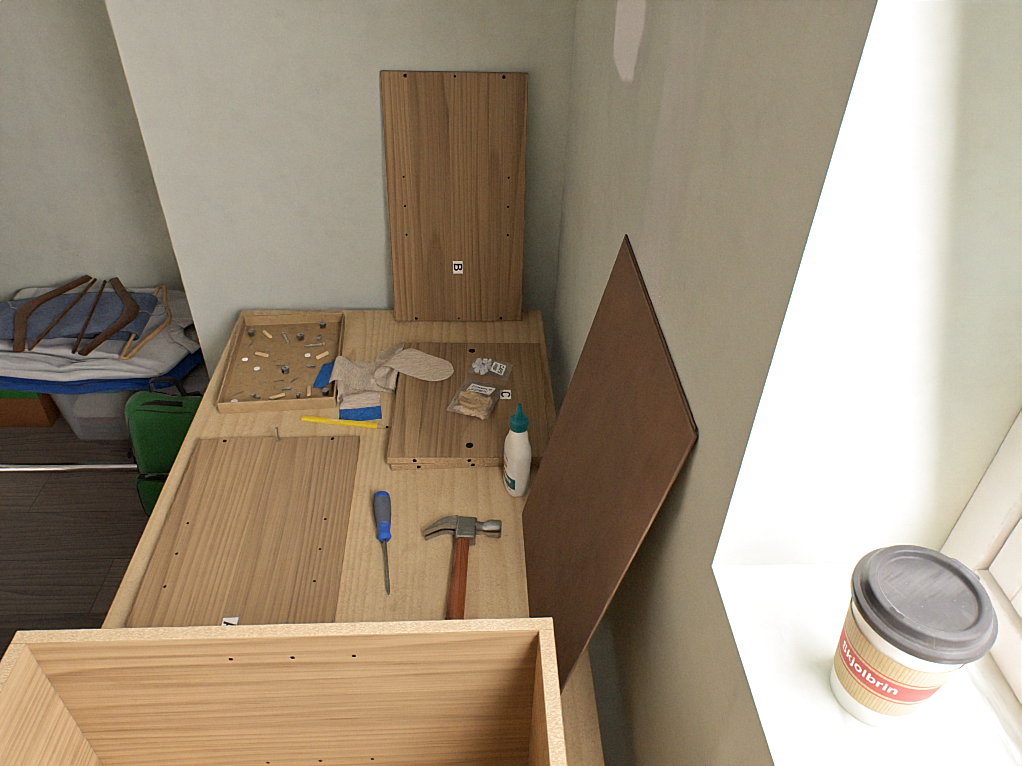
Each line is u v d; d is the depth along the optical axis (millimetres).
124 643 768
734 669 604
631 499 816
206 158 1627
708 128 661
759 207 545
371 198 1702
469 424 1452
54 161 2356
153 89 1535
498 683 848
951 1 386
